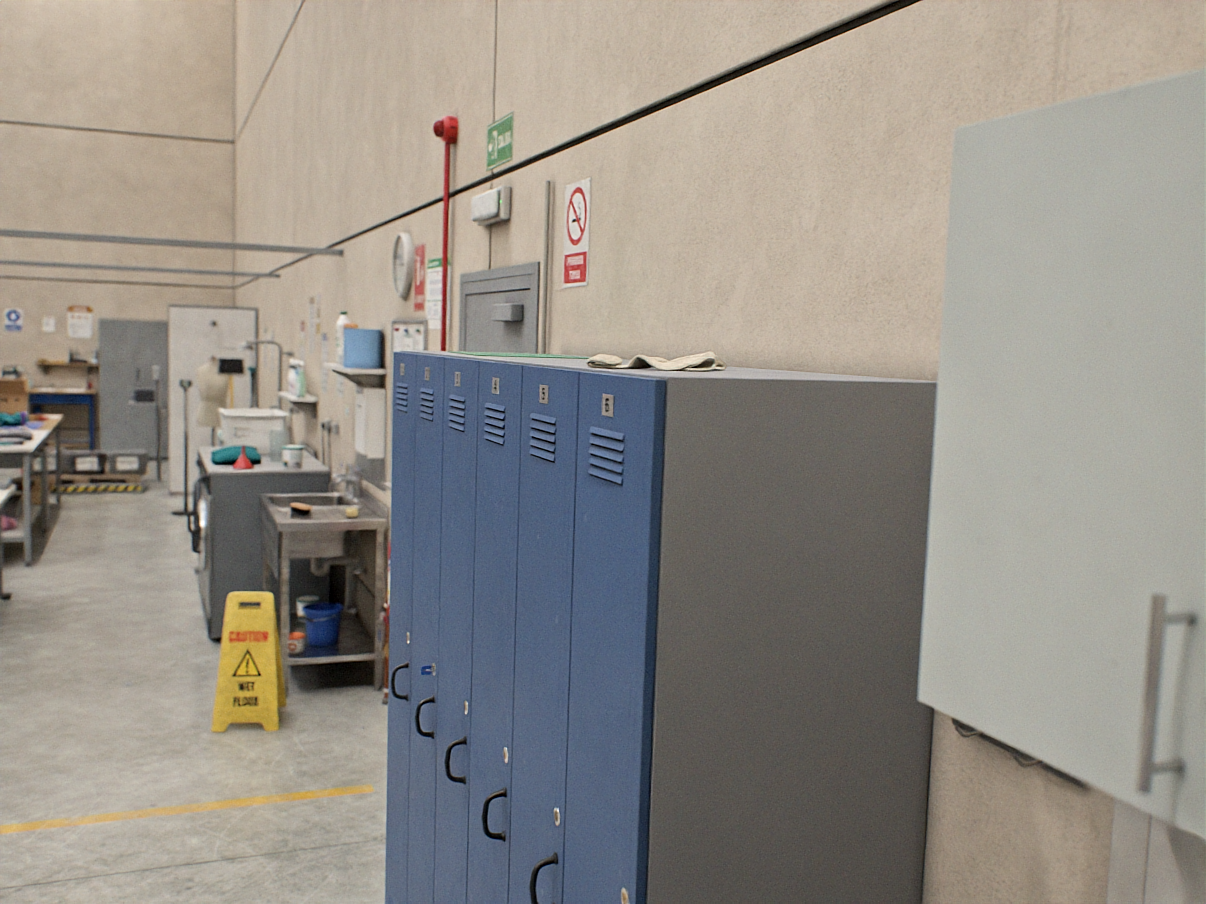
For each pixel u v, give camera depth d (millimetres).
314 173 8397
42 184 15096
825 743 1720
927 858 1808
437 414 2732
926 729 1787
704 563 1613
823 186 2076
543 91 3540
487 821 2216
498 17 3989
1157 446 987
